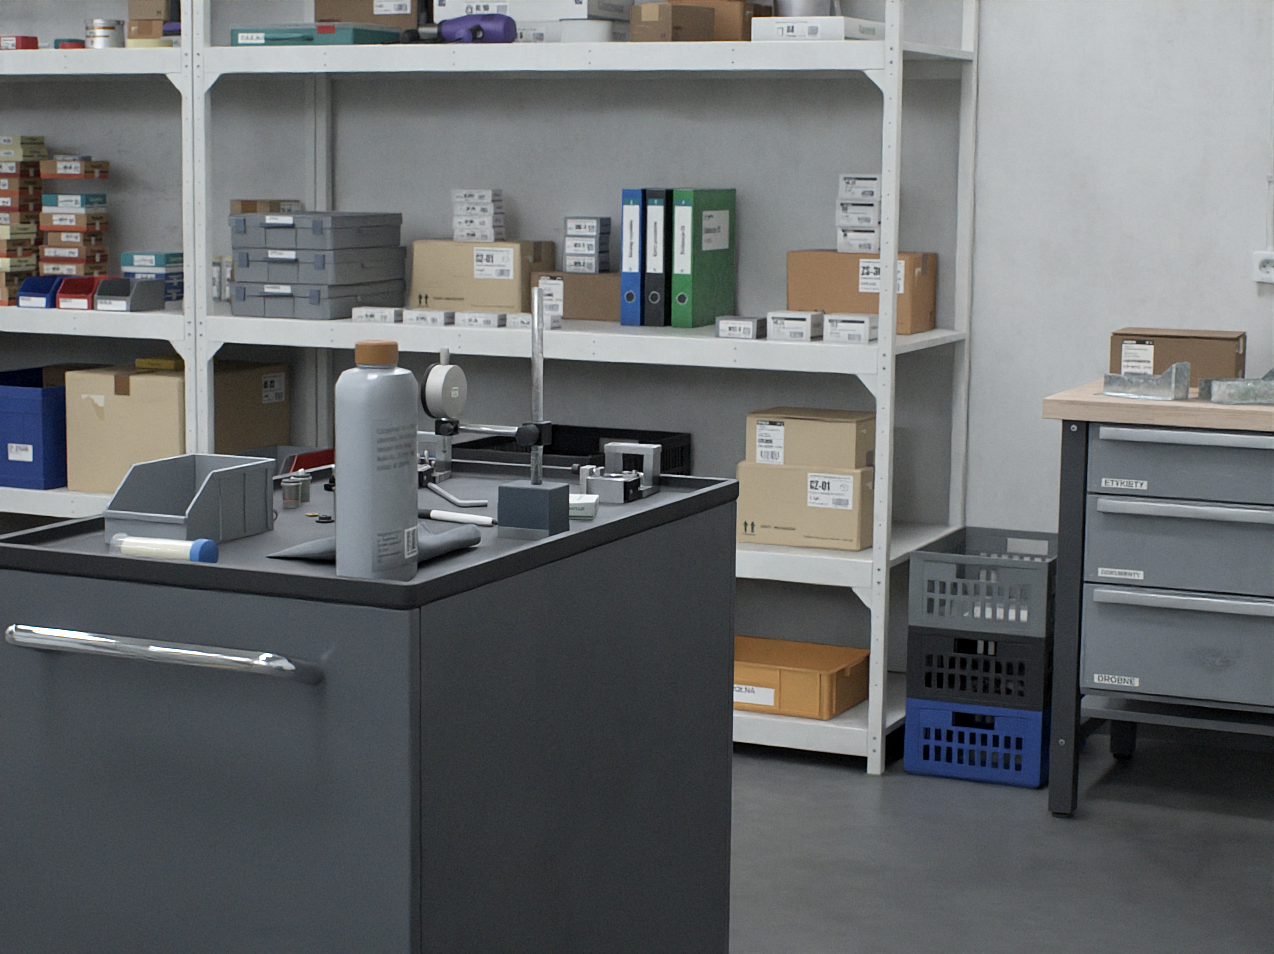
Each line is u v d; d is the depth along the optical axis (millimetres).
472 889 2294
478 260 5890
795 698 5327
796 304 5559
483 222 5919
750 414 5374
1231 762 5372
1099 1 5427
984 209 5595
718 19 5581
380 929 2201
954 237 5633
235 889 2263
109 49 5826
